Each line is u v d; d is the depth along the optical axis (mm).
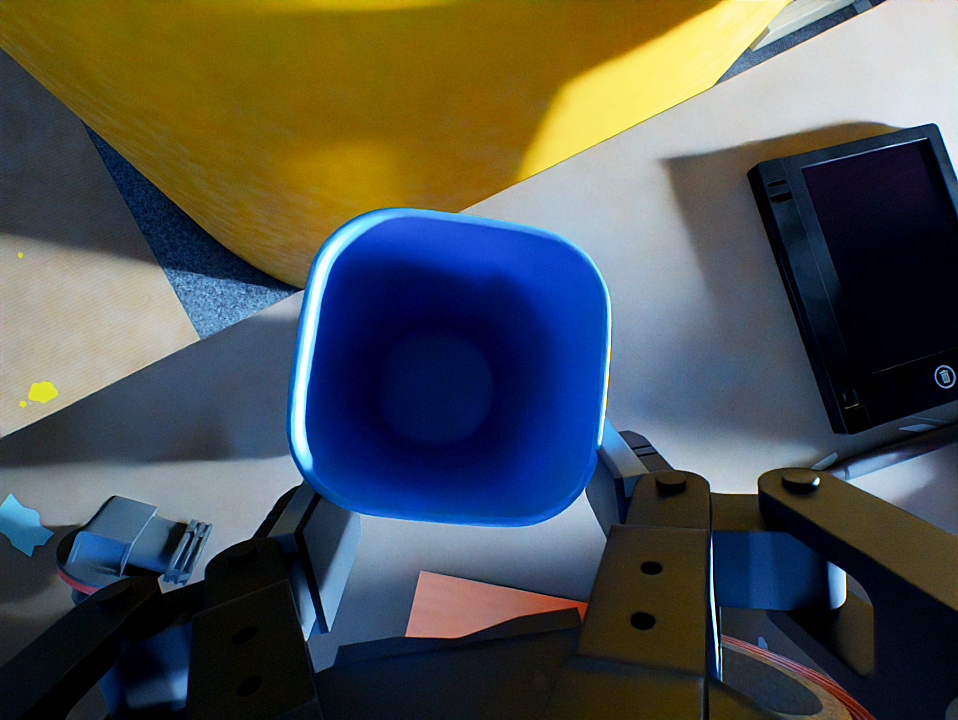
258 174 480
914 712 66
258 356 204
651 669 50
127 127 469
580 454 118
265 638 64
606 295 118
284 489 200
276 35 292
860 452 229
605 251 226
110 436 195
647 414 220
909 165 241
